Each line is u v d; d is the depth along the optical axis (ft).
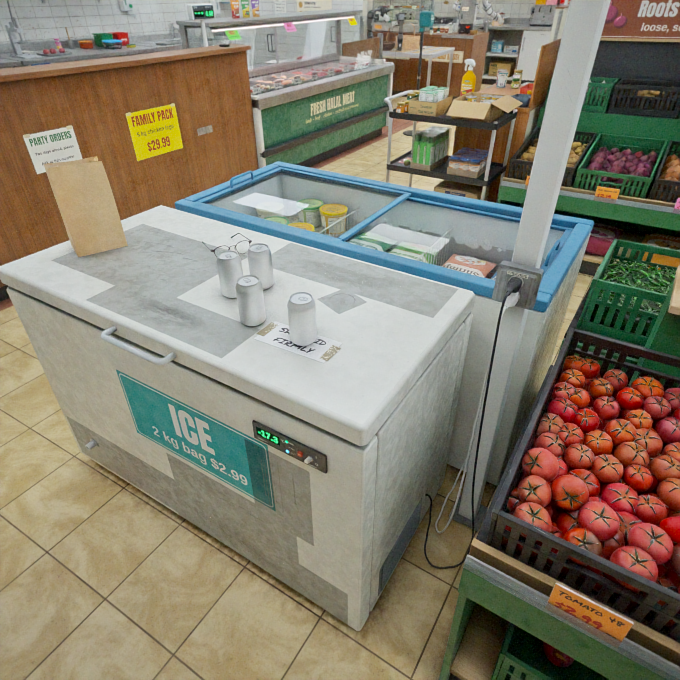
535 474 3.221
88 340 4.768
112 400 5.187
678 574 2.806
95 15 20.389
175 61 11.615
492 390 4.807
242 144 14.184
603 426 3.744
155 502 6.186
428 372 4.079
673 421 3.596
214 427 4.296
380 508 4.087
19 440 7.042
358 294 4.608
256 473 4.305
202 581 5.376
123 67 10.625
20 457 6.792
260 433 3.897
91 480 6.468
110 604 5.196
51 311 4.878
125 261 5.156
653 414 3.706
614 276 5.545
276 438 3.808
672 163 9.849
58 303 4.676
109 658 4.795
